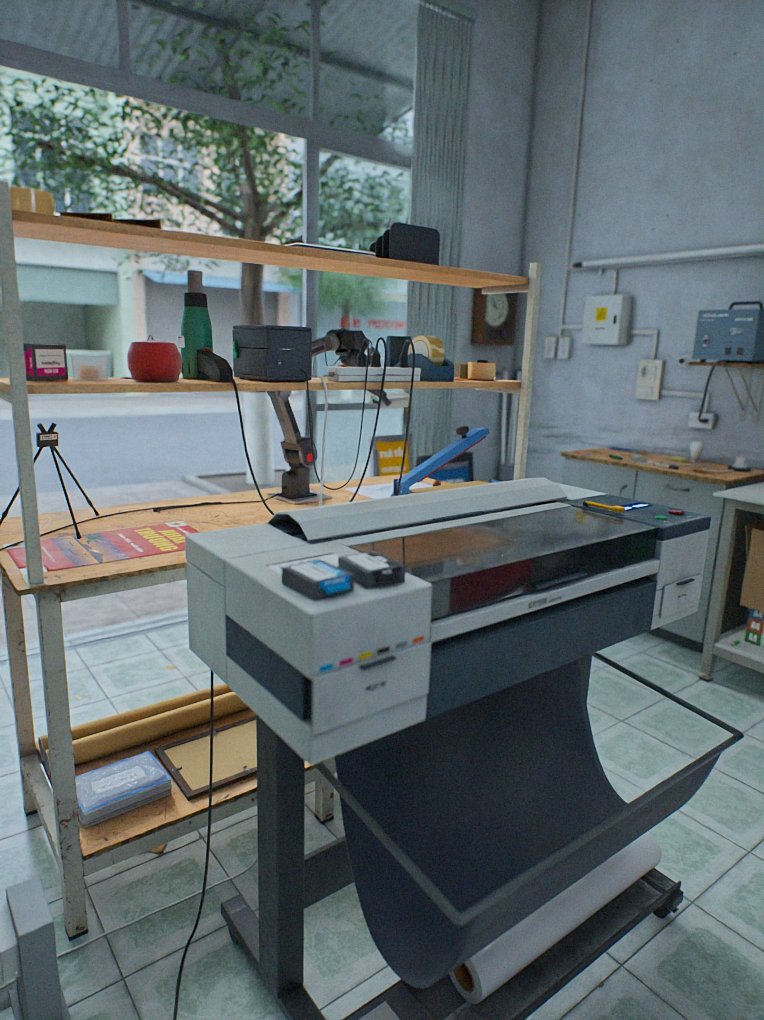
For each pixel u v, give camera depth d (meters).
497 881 1.333
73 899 1.486
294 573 0.961
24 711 1.826
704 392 3.229
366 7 3.827
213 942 1.511
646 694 2.684
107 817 1.596
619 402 3.672
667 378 3.437
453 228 3.728
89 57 4.060
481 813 1.401
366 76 4.417
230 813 1.697
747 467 3.070
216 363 1.479
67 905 1.480
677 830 1.917
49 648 1.346
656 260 3.385
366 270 1.757
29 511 1.255
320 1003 1.379
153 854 1.765
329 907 1.616
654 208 3.390
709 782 2.139
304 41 4.087
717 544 2.904
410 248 1.722
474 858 1.352
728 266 3.136
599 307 3.599
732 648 2.705
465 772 1.398
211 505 1.968
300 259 1.576
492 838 1.393
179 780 1.731
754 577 2.675
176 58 4.145
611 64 3.487
